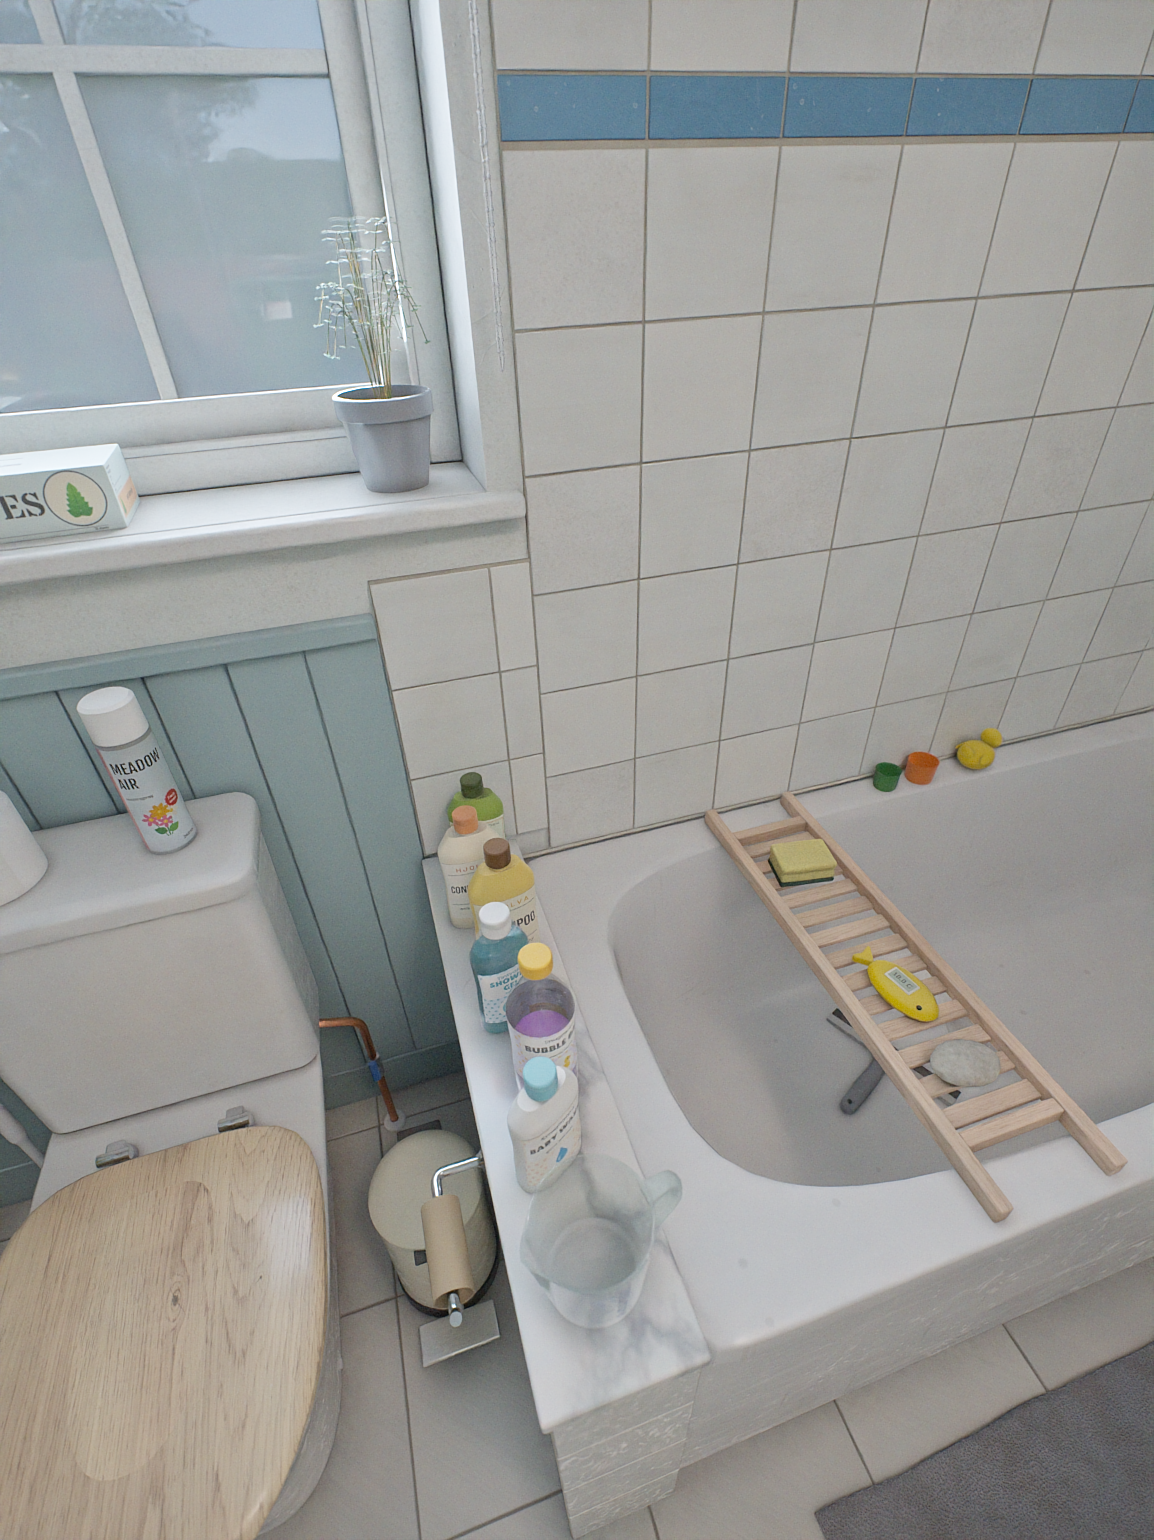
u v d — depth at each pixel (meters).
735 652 1.126
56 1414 0.731
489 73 0.676
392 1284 1.213
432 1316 1.174
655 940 1.276
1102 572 1.266
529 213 0.737
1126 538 1.238
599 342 0.823
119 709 0.776
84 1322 0.793
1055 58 0.800
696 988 1.397
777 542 1.038
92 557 0.770
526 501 0.901
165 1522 0.667
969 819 1.432
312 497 0.888
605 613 1.019
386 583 0.905
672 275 0.807
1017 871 1.567
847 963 1.022
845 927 1.073
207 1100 1.050
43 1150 1.284
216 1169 0.921
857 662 1.214
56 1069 0.936
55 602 0.814
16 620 0.813
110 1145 0.965
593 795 1.203
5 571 0.753
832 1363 0.889
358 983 1.285
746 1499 0.992
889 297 0.892
